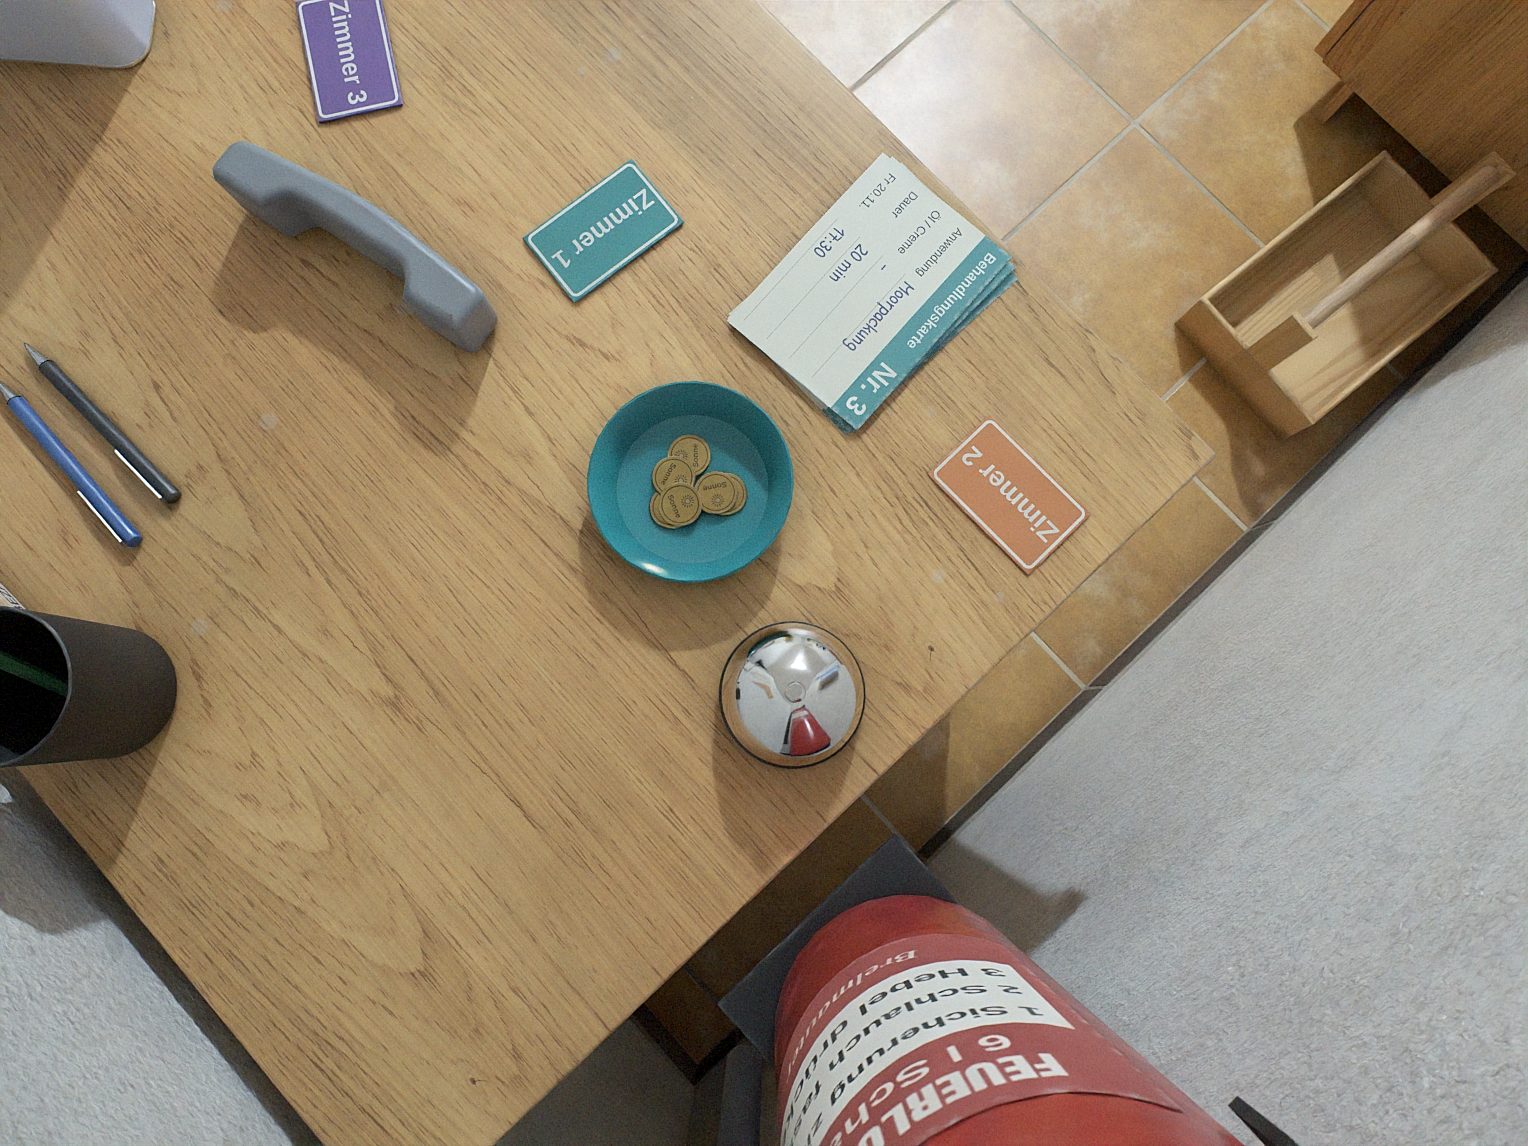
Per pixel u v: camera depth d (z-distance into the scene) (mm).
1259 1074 461
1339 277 1424
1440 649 670
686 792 588
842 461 615
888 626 601
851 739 592
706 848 583
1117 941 681
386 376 621
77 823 584
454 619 601
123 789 587
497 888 580
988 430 616
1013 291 630
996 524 608
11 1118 441
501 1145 760
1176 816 779
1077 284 1431
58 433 616
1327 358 1408
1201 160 1457
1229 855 659
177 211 636
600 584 604
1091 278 1432
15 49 637
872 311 621
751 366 623
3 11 601
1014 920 862
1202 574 1373
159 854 582
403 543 607
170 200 637
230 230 634
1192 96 1471
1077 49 1480
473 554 606
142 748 590
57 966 530
